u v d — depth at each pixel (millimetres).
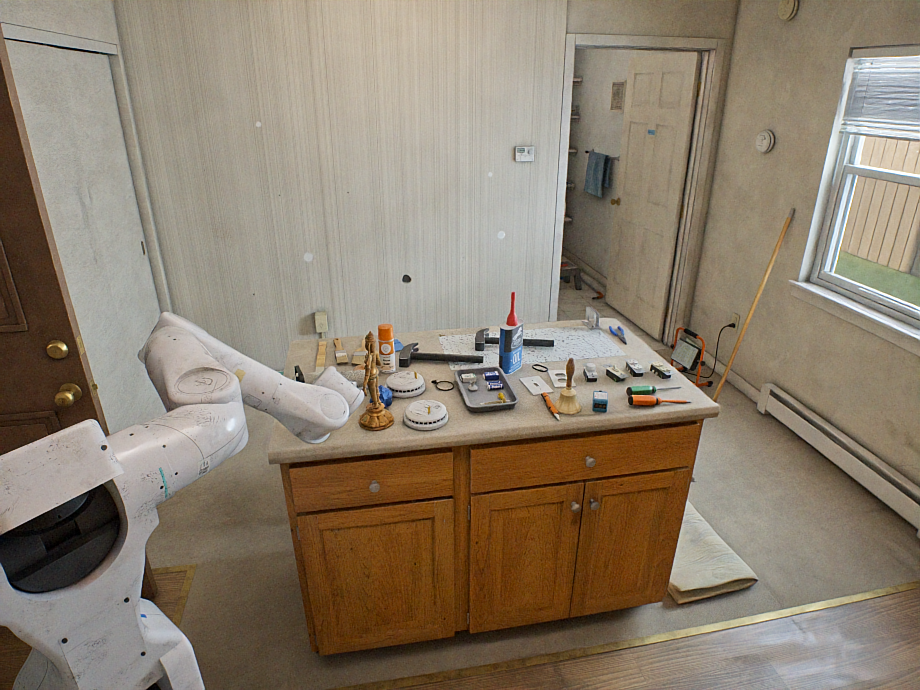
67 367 1746
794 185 3073
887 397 2597
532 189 3597
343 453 1523
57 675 655
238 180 3274
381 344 1865
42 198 1575
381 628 1841
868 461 2706
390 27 3094
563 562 1854
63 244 2228
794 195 3080
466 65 3240
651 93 4139
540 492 1717
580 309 5043
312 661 1928
